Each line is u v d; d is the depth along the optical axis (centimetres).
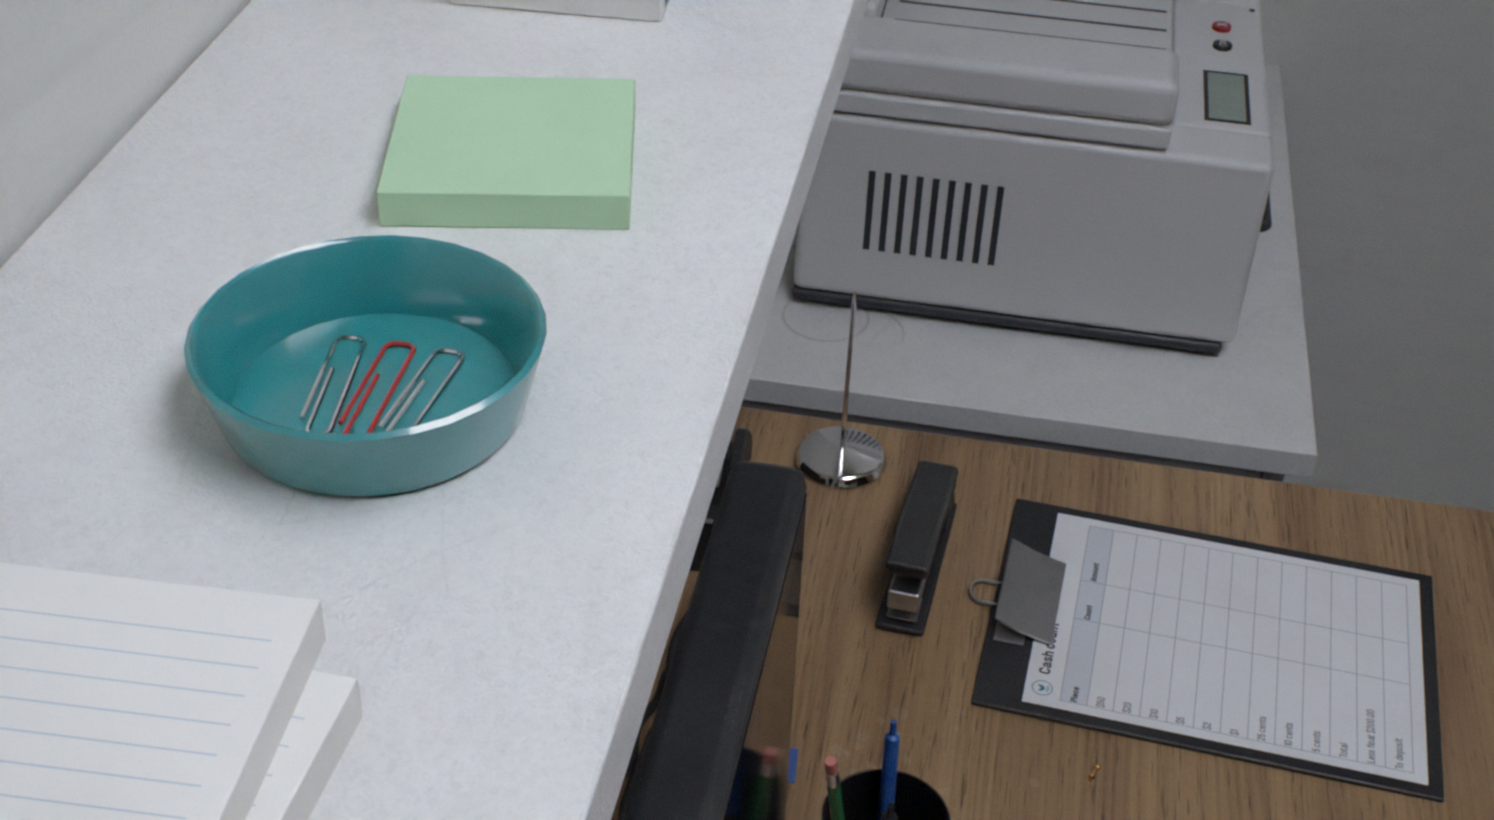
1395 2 206.4
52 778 35.5
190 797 35.2
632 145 58.5
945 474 141.2
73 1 56.1
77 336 51.1
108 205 56.5
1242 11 177.3
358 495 45.7
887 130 157.8
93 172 58.0
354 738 39.7
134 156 58.9
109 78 59.0
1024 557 139.0
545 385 50.0
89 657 38.1
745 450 143.4
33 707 36.9
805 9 69.1
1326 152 218.6
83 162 58.1
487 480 46.7
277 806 36.6
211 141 59.8
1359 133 216.4
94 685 37.4
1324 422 241.2
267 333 50.1
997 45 155.4
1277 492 148.7
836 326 167.9
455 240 55.6
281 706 37.8
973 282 165.3
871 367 163.0
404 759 39.3
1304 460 155.6
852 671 131.2
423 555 44.4
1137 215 158.3
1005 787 123.1
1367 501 148.1
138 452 47.1
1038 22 168.4
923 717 127.9
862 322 168.5
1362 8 207.5
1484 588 140.4
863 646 133.2
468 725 40.1
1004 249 162.7
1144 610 136.6
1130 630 134.8
